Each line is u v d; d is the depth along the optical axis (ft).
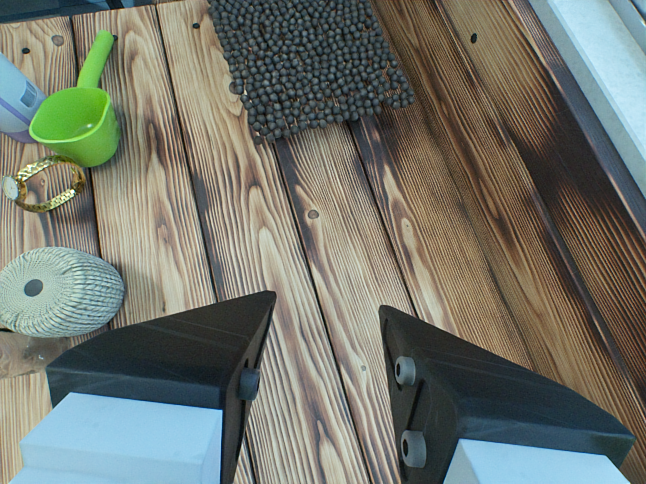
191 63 1.295
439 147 1.285
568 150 0.796
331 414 0.980
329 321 1.055
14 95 0.983
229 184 1.163
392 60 1.089
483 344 1.076
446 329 1.080
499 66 0.932
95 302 0.852
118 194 1.118
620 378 0.793
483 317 1.102
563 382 0.973
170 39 1.319
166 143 1.187
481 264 1.155
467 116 1.083
